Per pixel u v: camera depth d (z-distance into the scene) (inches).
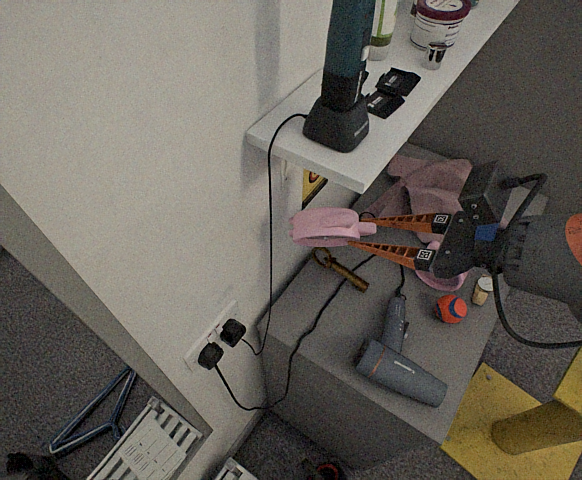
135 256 16.73
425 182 42.74
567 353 67.65
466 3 21.73
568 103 35.97
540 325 70.70
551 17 32.41
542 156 40.63
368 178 16.92
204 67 14.56
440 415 29.64
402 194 37.74
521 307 72.83
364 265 37.60
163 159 15.20
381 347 29.75
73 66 10.47
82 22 10.11
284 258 33.96
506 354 67.67
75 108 11.11
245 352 38.39
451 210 36.97
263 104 19.15
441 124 44.62
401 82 20.48
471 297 35.43
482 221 17.47
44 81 10.04
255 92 18.09
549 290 17.51
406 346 32.84
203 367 28.19
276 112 19.74
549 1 31.79
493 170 17.16
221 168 18.90
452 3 21.77
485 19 25.13
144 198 15.40
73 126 11.33
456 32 22.22
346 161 17.56
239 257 25.91
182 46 13.20
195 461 43.34
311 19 18.92
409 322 34.10
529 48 34.72
